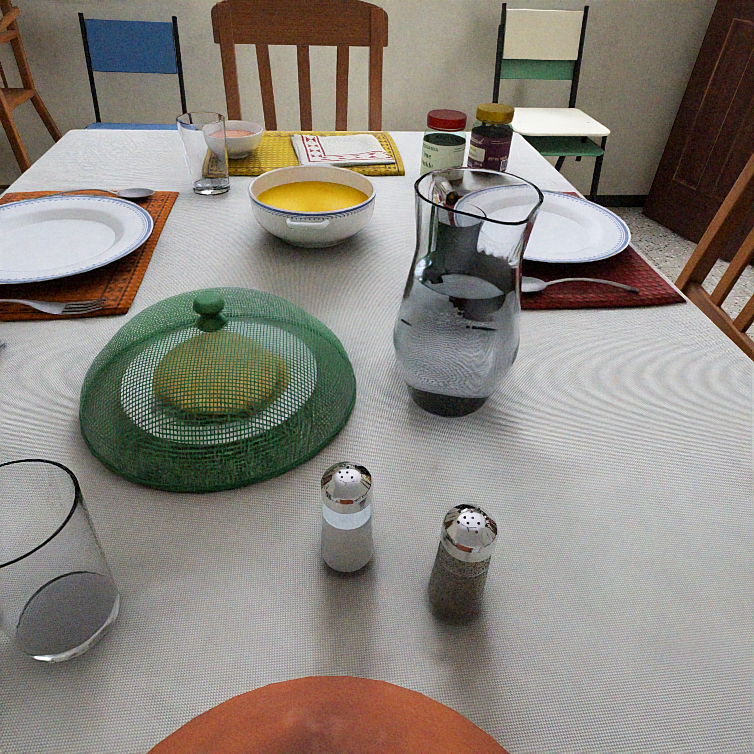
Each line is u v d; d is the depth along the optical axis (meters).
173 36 2.083
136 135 1.115
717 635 0.362
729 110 2.283
